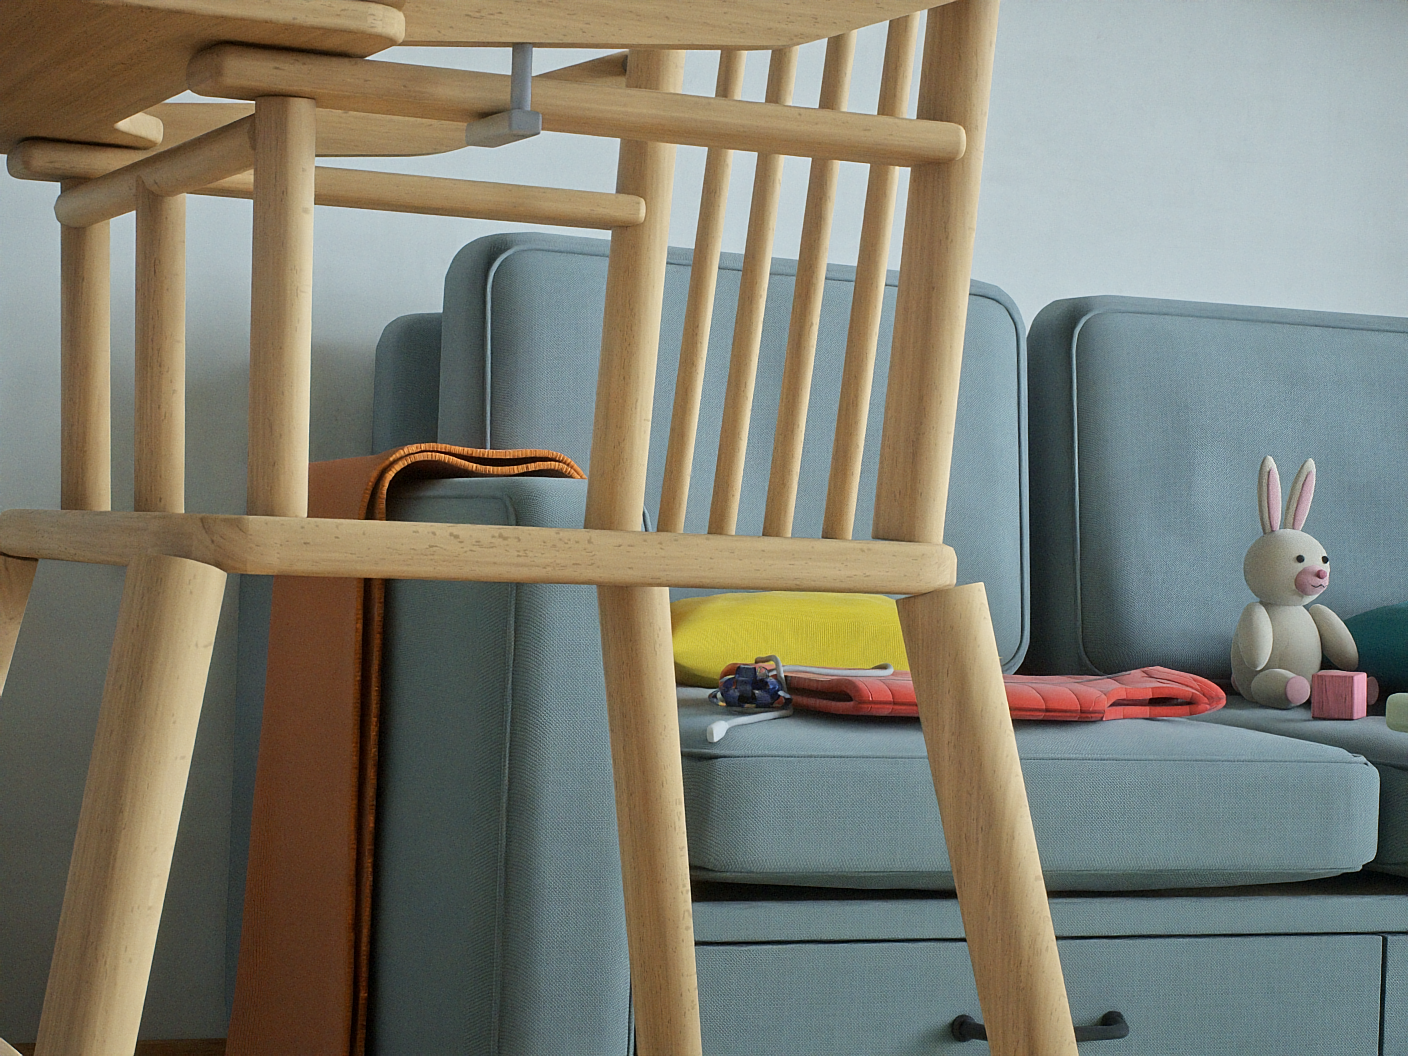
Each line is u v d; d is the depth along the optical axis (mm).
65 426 1410
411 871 2231
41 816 2800
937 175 1234
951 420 1240
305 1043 2413
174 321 1262
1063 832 2223
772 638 2563
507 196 1491
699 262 1472
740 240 3061
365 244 2912
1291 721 2612
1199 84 3264
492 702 2095
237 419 2866
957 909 2213
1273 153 3301
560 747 2086
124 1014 1061
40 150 1392
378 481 2299
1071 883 2261
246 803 2741
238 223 2865
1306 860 2305
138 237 1264
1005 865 1223
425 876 2199
